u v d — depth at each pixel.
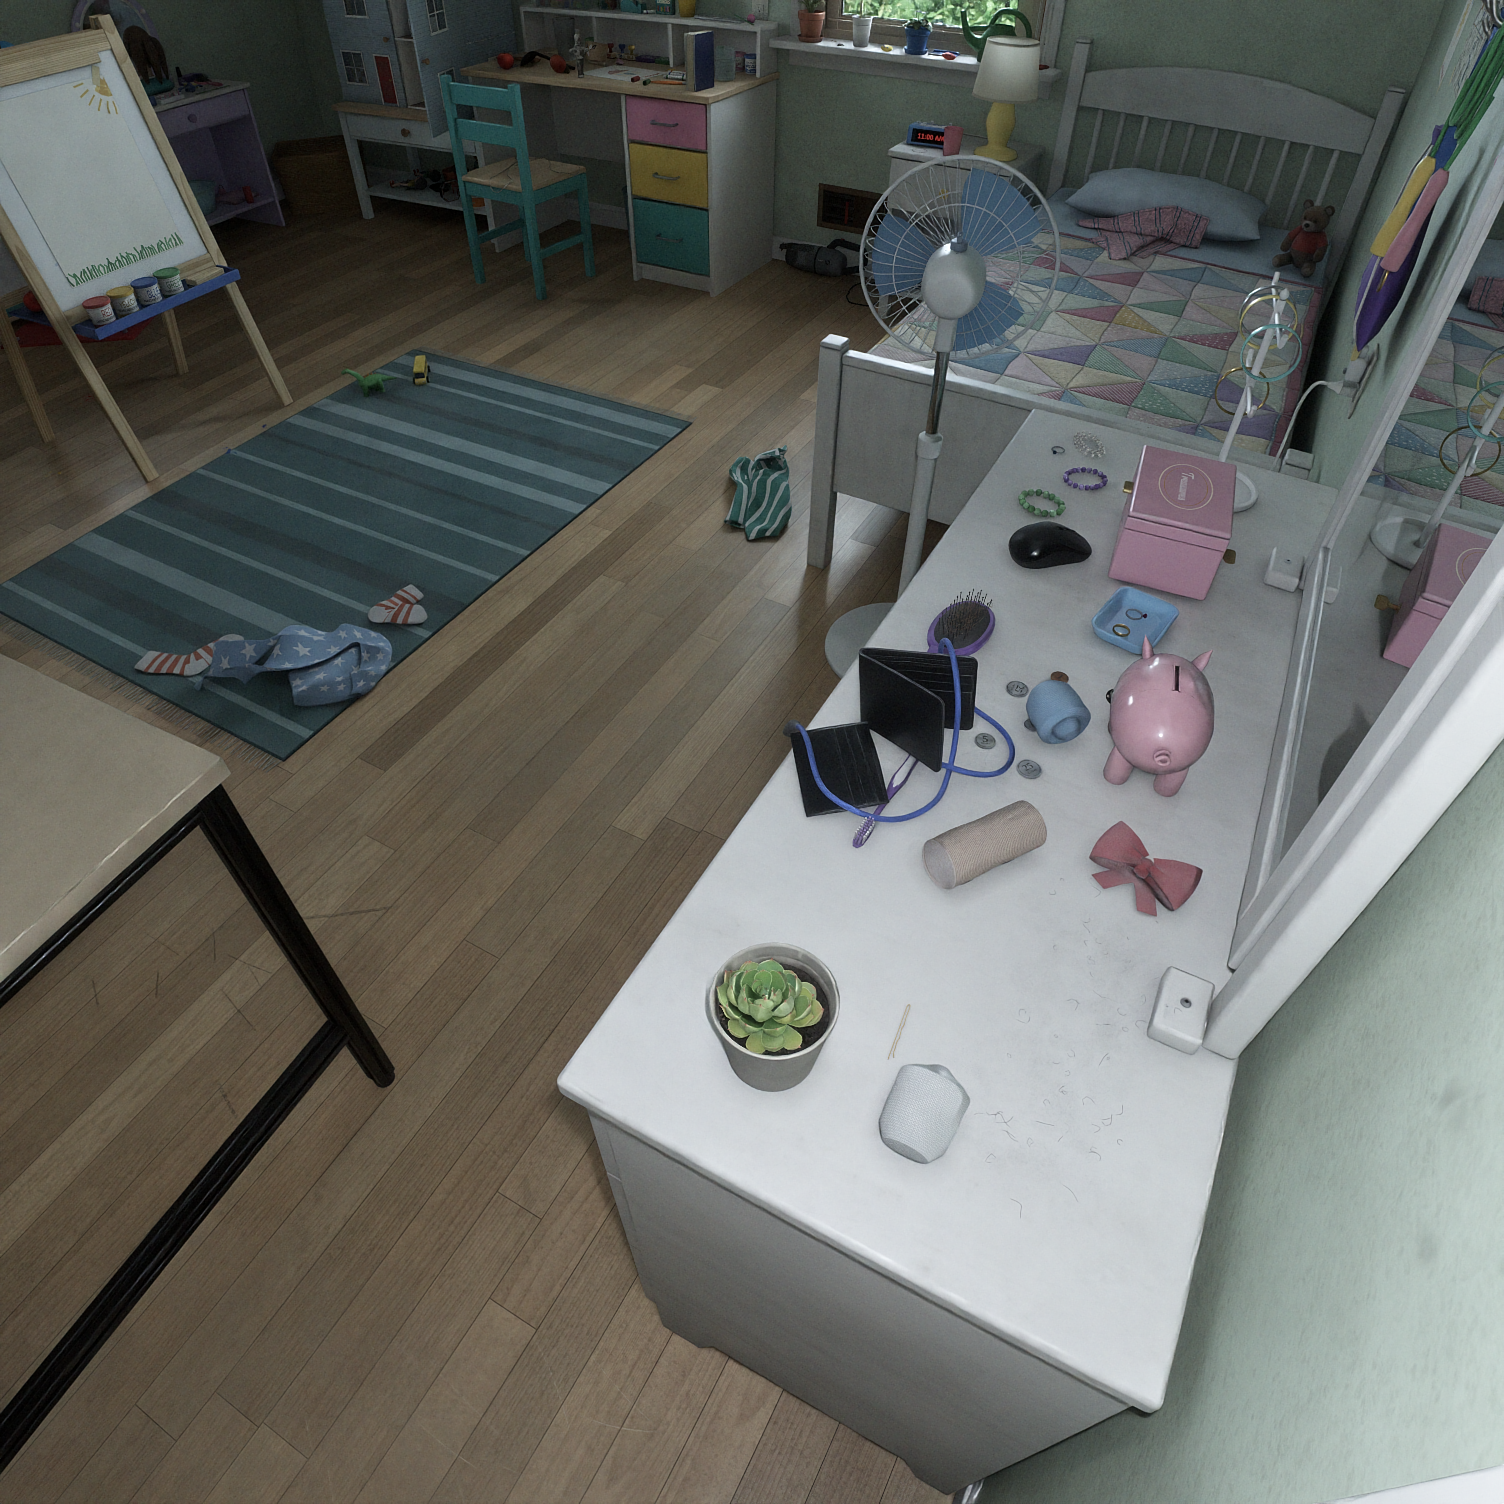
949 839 0.790
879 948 0.771
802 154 3.733
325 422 3.004
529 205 3.457
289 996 1.605
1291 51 2.787
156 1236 1.133
